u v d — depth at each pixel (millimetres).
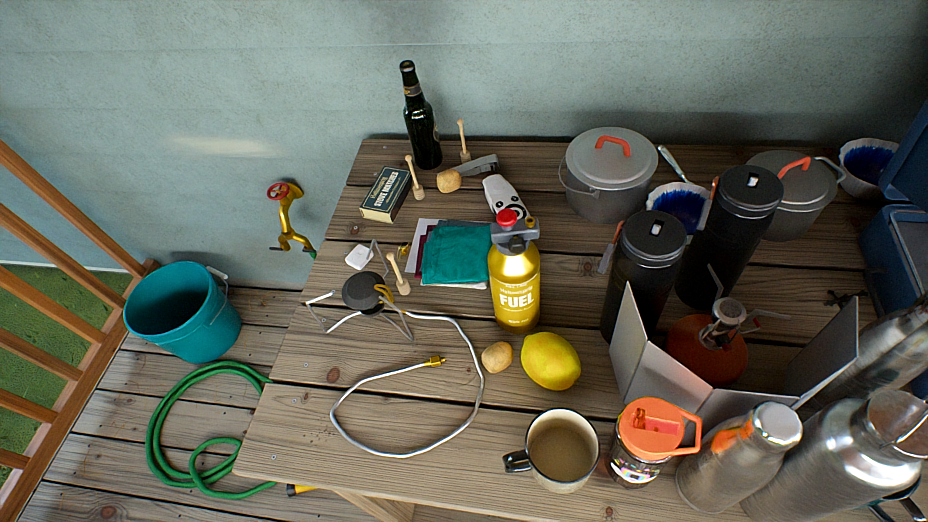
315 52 1013
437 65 990
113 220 1647
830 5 785
